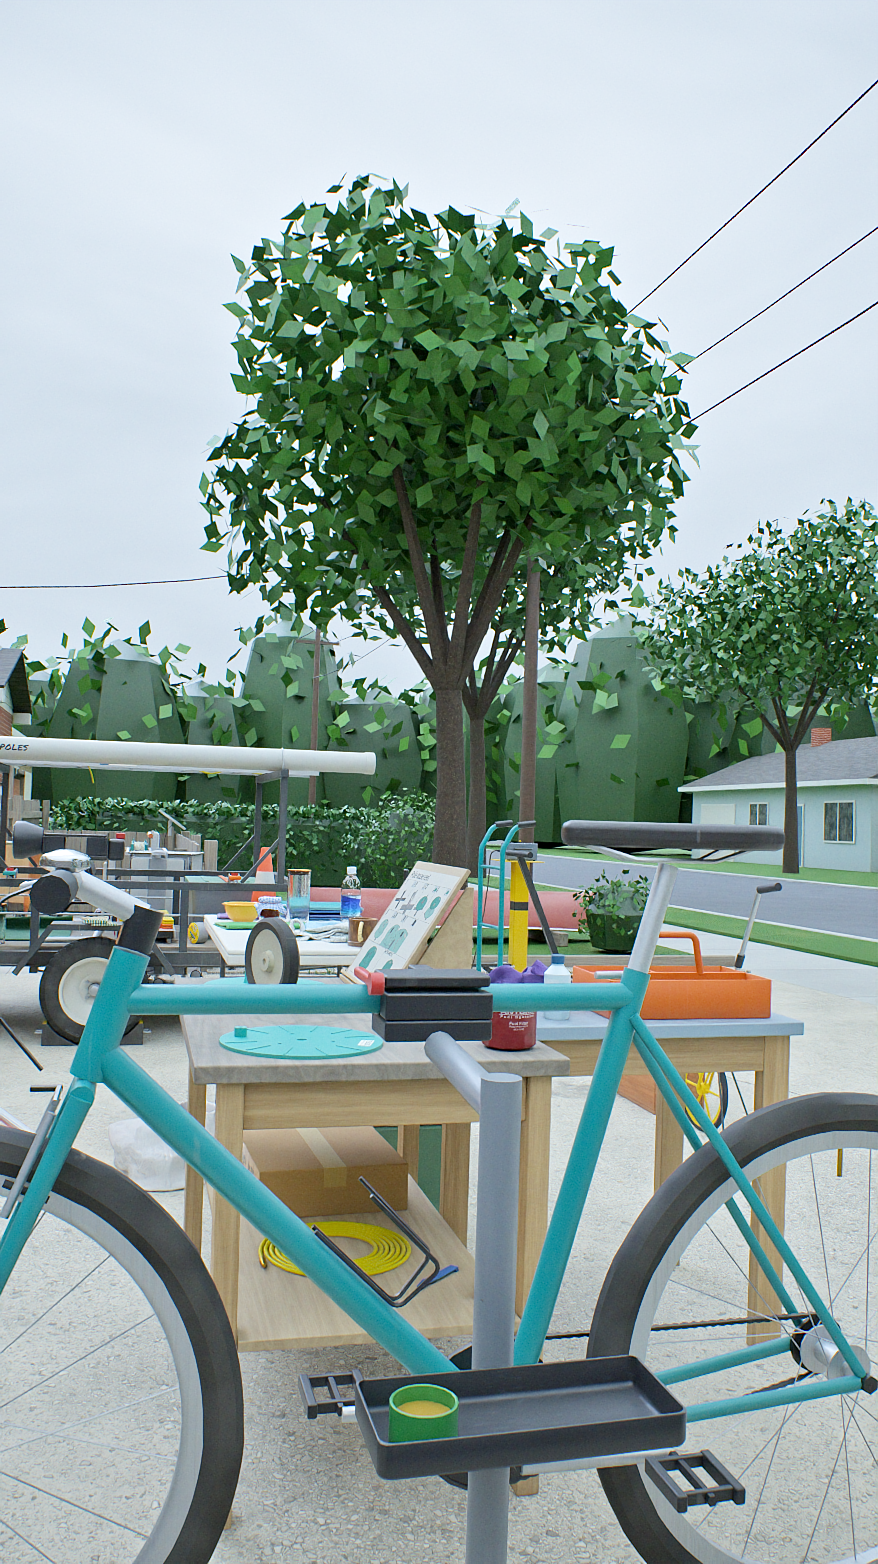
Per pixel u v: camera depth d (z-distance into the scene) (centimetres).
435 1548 176.6
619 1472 131.2
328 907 447.2
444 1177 283.2
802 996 806.7
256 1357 239.5
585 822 134.7
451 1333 189.4
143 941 121.1
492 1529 100.5
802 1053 595.6
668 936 262.3
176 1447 203.1
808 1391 133.1
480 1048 200.5
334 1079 184.1
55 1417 211.5
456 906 247.0
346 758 618.4
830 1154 407.0
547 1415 97.8
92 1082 119.4
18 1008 655.3
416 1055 192.7
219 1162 122.0
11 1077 484.9
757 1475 199.5
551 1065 193.2
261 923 241.0
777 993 818.7
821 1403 226.0
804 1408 223.9
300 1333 184.7
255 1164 242.5
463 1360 133.8
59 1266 283.9
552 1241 131.6
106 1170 119.7
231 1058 185.2
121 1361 235.1
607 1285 133.7
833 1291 283.1
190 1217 267.2
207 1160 121.5
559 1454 90.7
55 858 108.3
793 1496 193.0
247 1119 183.5
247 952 245.2
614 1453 92.0
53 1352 237.7
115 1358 236.3
